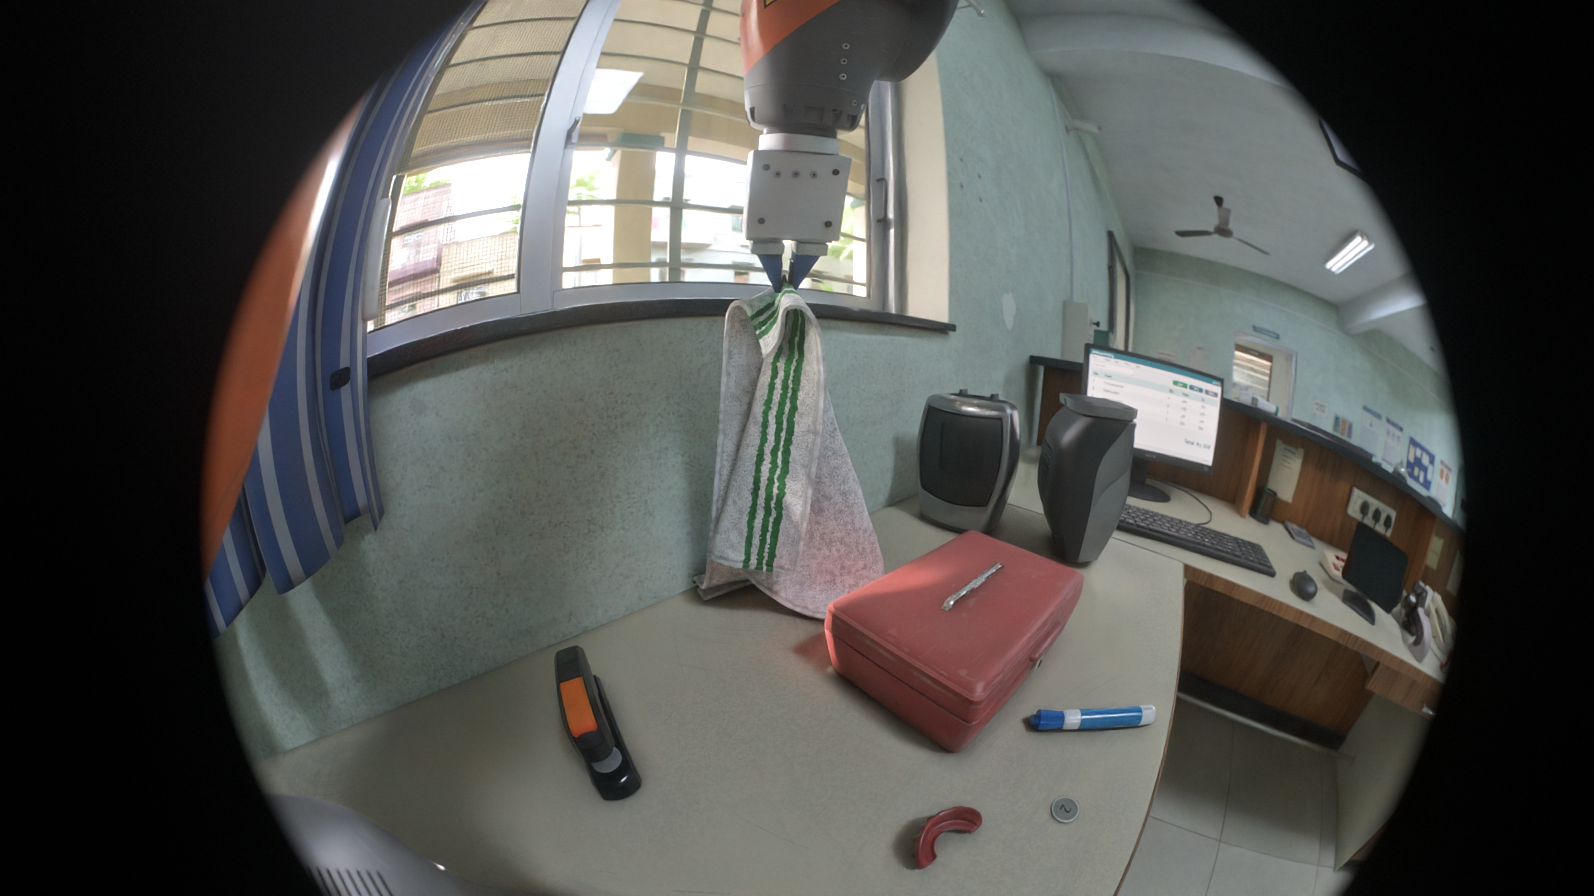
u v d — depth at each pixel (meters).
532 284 0.352
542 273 0.355
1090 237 1.615
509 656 0.353
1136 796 0.213
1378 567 0.231
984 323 0.899
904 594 0.371
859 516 0.459
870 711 0.341
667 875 0.184
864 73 0.174
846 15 0.116
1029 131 0.865
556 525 0.373
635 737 0.296
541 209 0.312
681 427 0.454
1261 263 2.032
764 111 0.196
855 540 0.467
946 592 0.373
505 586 0.340
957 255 0.744
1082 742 0.281
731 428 0.408
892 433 0.749
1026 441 1.329
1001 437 0.593
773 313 0.361
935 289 0.774
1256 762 0.657
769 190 0.255
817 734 0.317
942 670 0.281
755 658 0.405
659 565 0.484
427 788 0.169
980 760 0.283
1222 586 0.501
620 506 0.426
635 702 0.334
